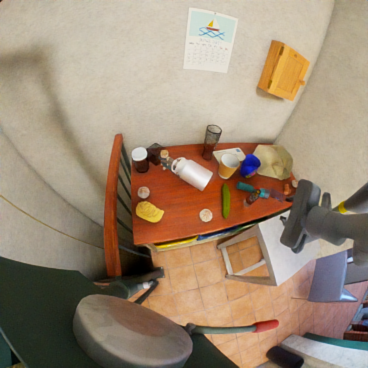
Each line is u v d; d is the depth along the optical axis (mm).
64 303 57
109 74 374
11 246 266
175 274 1126
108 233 394
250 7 152
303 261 510
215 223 601
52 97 322
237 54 386
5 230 250
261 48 340
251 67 443
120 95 479
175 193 664
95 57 282
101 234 1708
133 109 563
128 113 574
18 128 301
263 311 900
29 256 396
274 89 474
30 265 59
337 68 195
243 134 860
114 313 63
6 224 269
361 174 283
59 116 421
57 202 876
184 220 598
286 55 294
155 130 709
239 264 1202
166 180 698
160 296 997
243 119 745
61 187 853
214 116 702
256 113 710
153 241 539
